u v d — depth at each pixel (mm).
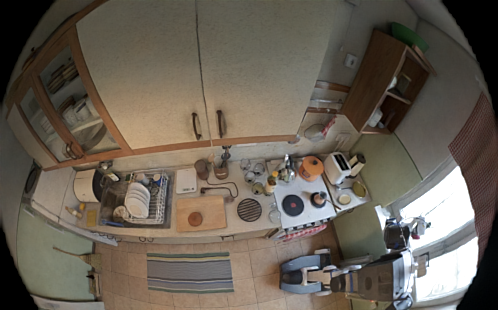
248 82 454
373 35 463
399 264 362
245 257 1608
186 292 1285
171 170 1236
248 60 390
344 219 1598
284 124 634
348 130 1183
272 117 593
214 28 294
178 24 261
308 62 407
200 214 1014
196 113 520
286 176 1165
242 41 338
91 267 1078
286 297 1324
